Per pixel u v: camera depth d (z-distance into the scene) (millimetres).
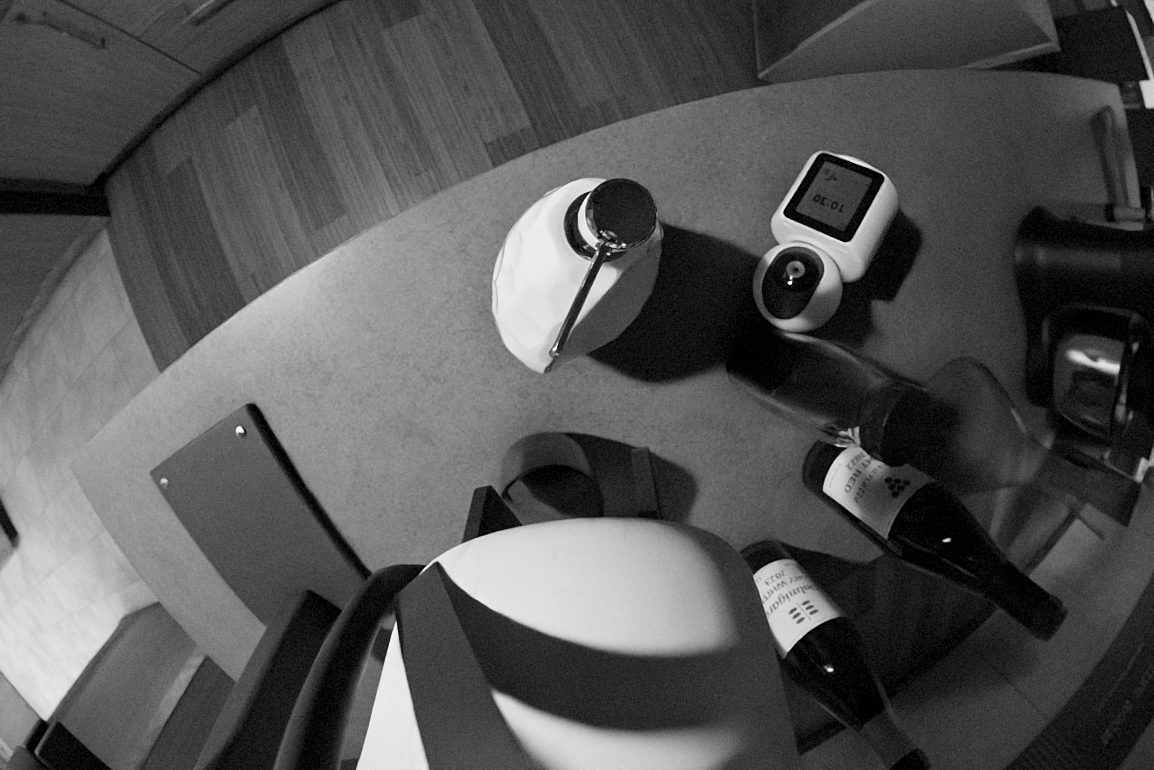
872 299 379
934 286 388
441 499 368
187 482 309
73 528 1109
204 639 377
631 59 1040
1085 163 380
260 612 363
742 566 65
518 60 998
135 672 772
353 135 988
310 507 341
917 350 408
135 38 412
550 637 50
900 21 583
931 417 207
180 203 918
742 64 1079
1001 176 361
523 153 1090
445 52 955
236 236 1000
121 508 311
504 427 358
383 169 1037
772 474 418
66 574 1154
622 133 301
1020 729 1456
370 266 302
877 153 333
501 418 355
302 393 320
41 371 900
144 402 290
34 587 1115
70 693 690
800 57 897
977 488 1894
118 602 1259
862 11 602
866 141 328
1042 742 1231
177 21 470
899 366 409
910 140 332
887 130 326
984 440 483
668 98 1093
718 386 378
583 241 166
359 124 981
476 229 308
